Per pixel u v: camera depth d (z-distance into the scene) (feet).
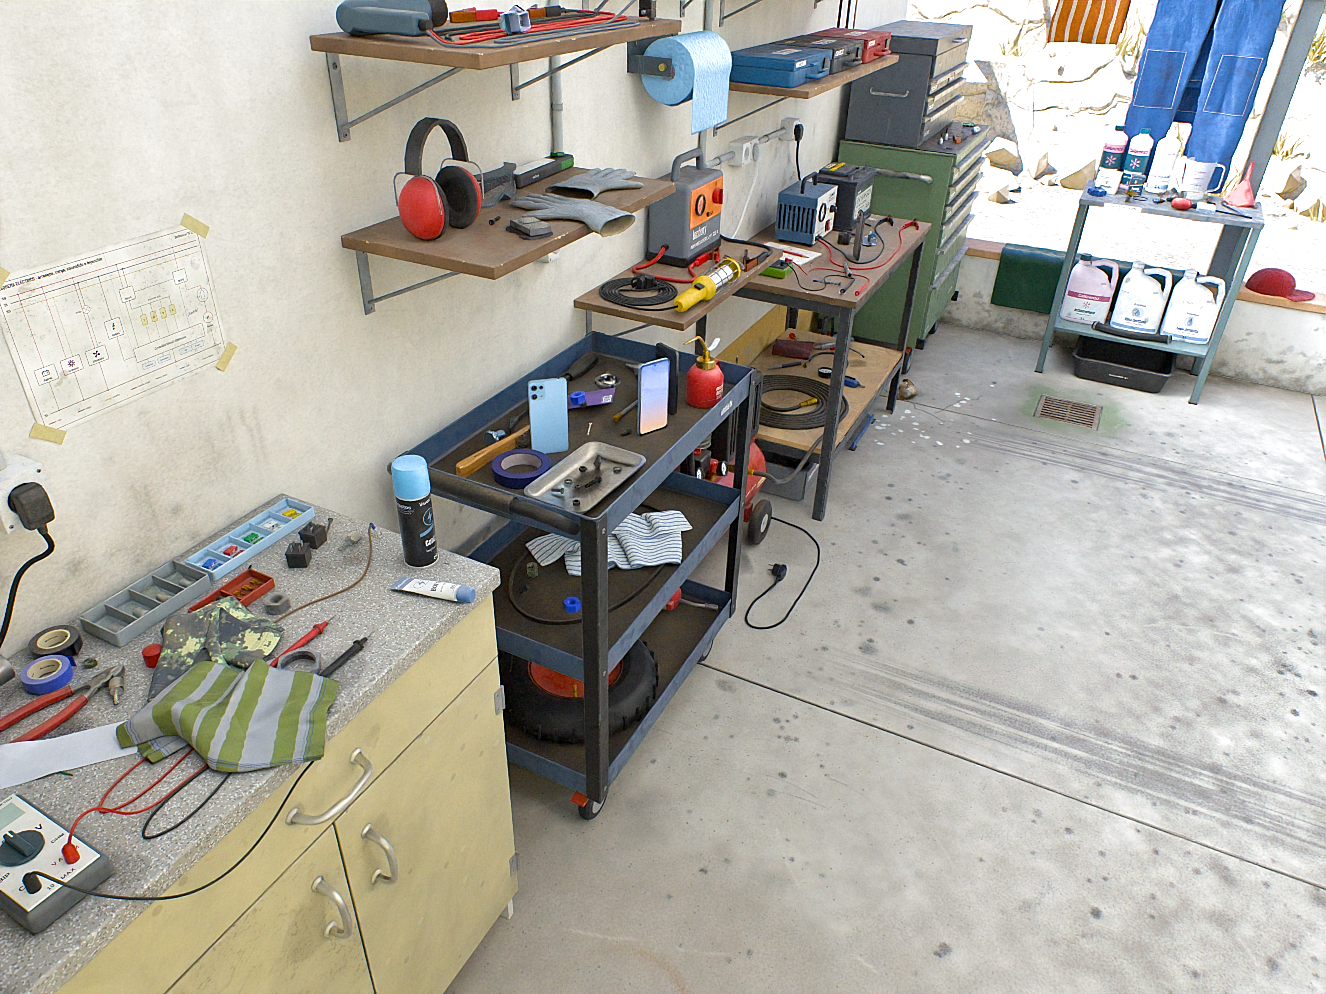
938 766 7.364
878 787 7.167
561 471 5.850
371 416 5.642
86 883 3.005
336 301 5.135
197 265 4.291
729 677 8.149
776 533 10.073
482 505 5.102
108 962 3.075
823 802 7.029
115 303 3.982
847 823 6.873
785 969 5.905
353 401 5.466
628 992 5.748
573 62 5.770
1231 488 11.191
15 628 3.968
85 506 4.110
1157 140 12.775
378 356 5.557
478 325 6.377
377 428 5.720
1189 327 13.076
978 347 14.668
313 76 4.600
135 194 3.939
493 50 4.142
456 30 4.739
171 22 3.882
